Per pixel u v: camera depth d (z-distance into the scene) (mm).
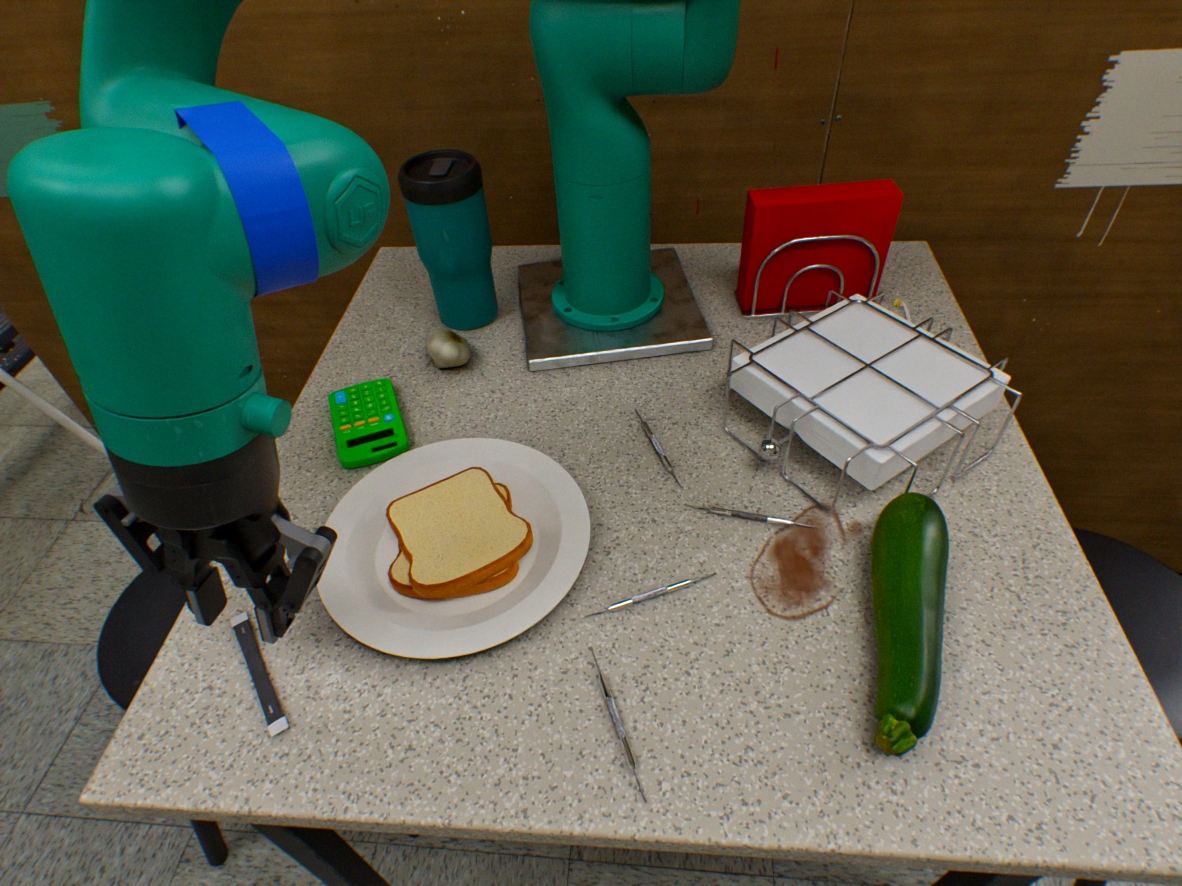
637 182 663
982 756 443
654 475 624
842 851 412
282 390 1195
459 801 441
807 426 584
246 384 332
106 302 272
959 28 730
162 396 304
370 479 617
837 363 618
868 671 486
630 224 688
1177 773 430
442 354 717
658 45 563
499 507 570
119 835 1137
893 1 718
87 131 279
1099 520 1248
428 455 635
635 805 434
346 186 325
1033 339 992
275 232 301
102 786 460
